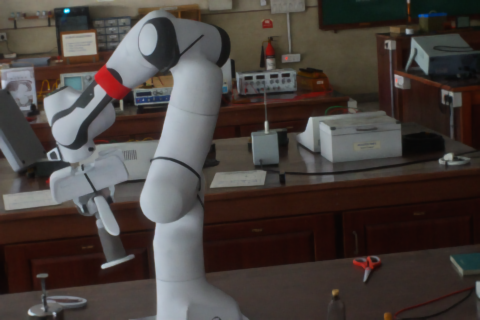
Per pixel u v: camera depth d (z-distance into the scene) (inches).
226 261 157.96
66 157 104.21
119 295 109.64
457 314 97.05
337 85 496.11
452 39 288.50
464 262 111.10
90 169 105.03
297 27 488.53
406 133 196.12
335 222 160.28
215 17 482.24
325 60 493.17
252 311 101.76
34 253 153.59
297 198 158.45
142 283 113.30
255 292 107.57
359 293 105.00
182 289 91.79
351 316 98.45
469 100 257.85
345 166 169.11
